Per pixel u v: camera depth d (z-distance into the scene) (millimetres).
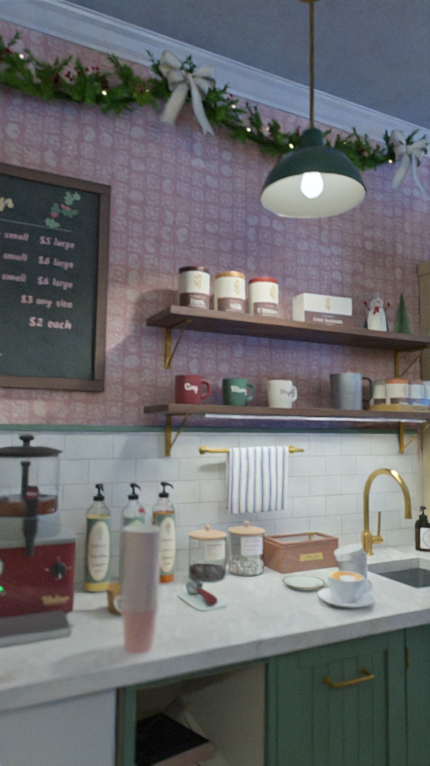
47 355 1603
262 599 1451
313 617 1317
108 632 1204
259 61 1919
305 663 1264
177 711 1645
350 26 1747
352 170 1411
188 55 1740
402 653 1397
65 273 1644
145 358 1755
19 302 1578
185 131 1882
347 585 1391
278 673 1230
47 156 1662
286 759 1223
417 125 2309
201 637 1182
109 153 1752
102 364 1663
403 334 1957
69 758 1027
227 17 1716
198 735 1404
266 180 1480
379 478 2138
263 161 2020
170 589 1529
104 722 1061
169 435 1741
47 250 1625
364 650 1343
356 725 1326
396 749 1365
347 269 2163
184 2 1657
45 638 1152
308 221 2093
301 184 1630
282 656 1238
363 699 1342
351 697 1326
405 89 2066
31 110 1650
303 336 1919
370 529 2099
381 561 1888
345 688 1320
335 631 1265
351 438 2090
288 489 1945
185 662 1096
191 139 1890
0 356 1544
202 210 1889
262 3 1657
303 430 1983
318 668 1290
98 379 1654
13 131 1622
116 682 1032
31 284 1597
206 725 1521
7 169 1580
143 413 1738
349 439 2085
